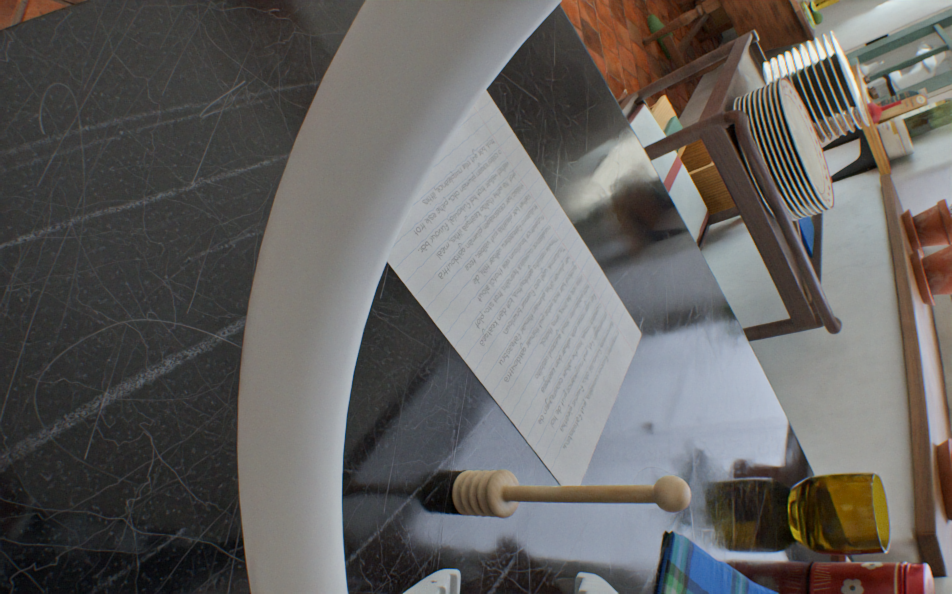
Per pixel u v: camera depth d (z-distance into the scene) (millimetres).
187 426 179
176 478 172
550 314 332
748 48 1312
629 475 348
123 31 194
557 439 307
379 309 246
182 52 210
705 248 1636
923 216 1183
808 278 893
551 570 278
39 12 925
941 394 967
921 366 806
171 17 210
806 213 952
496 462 271
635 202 452
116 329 171
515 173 344
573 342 341
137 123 191
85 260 169
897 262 1029
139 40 198
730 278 1419
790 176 894
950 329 1192
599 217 404
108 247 175
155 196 190
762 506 484
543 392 309
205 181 205
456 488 246
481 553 250
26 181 161
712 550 400
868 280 1084
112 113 186
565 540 291
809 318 996
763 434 524
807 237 1167
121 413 166
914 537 639
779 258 960
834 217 1348
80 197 172
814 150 1031
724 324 520
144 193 188
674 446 396
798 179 890
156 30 204
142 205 186
